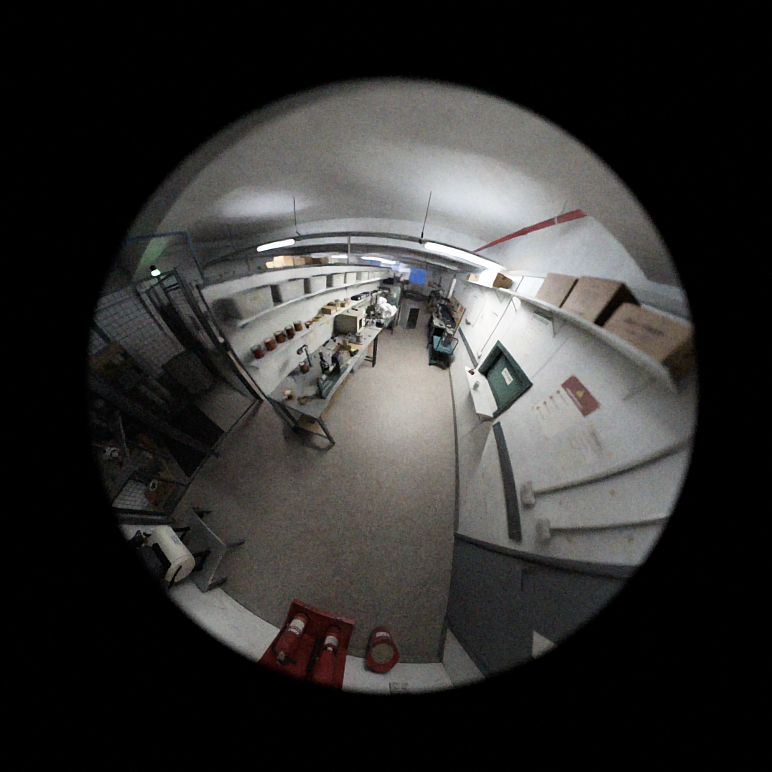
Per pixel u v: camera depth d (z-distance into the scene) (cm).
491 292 185.3
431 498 145.6
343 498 133.2
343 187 96.9
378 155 48.7
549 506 46.6
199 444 93.7
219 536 61.3
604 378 36.8
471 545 85.6
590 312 33.3
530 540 45.2
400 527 119.1
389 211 168.6
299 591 55.3
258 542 75.3
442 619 48.2
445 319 359.8
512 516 65.9
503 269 136.1
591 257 35.0
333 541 98.6
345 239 247.8
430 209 138.0
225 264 233.0
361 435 194.7
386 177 78.4
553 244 62.8
